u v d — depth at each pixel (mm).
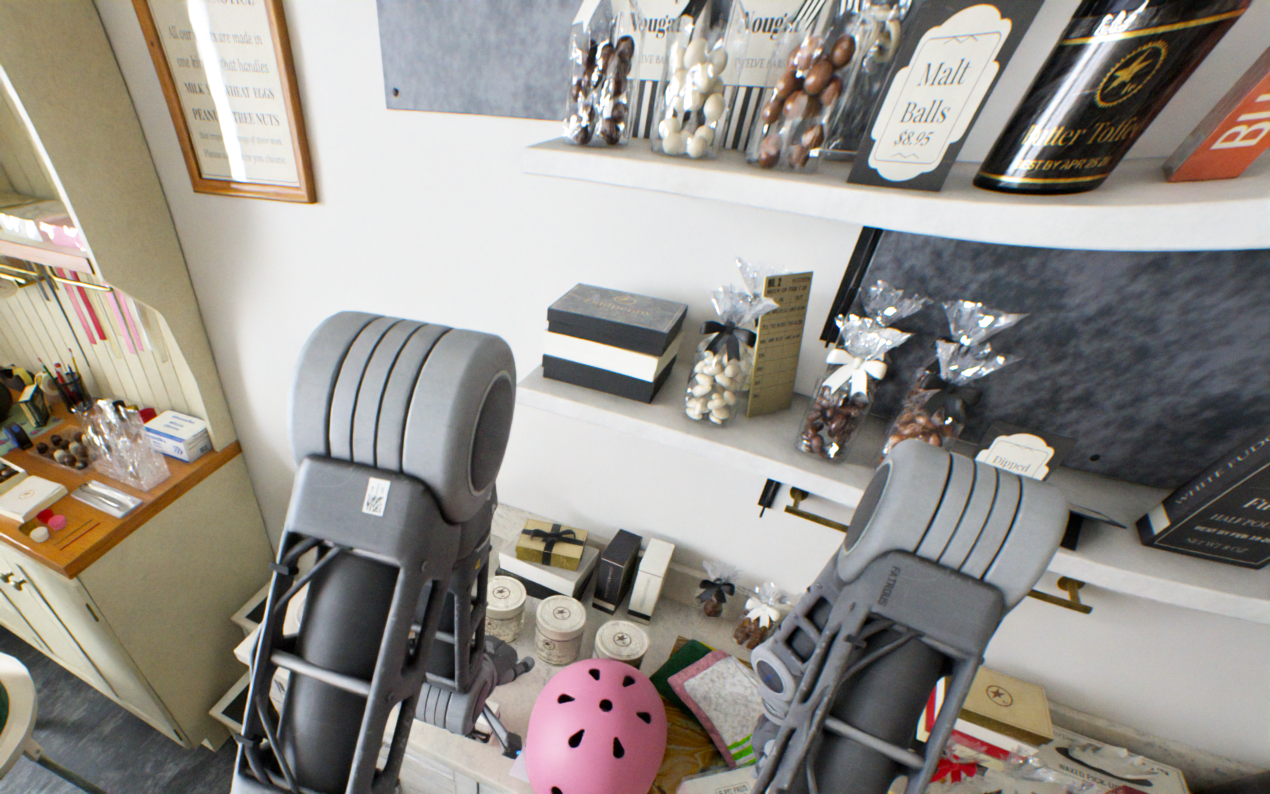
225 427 1496
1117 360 629
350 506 286
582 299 774
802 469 694
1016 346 659
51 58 894
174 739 1834
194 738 1835
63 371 1613
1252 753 857
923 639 316
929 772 301
